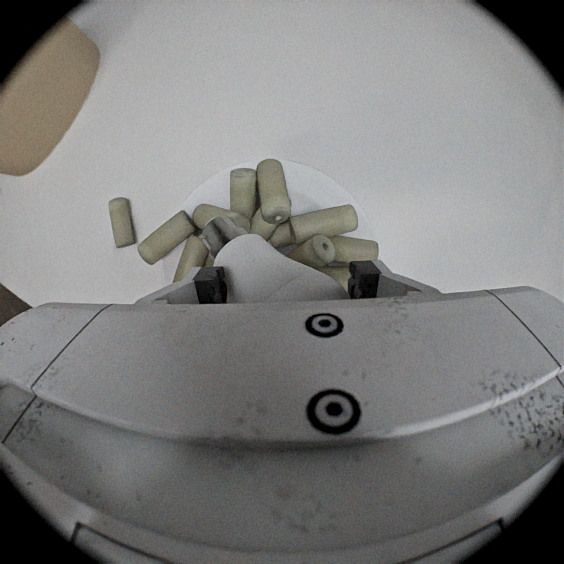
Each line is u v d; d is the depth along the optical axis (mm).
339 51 238
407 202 269
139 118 248
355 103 251
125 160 256
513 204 269
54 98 178
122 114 245
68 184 256
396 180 265
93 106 240
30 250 267
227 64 240
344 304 58
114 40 219
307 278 101
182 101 247
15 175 234
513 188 265
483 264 281
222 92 247
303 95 249
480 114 248
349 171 264
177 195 264
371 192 267
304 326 50
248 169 214
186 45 231
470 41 221
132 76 236
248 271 109
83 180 257
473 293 57
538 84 224
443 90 244
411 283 81
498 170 261
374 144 259
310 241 191
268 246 123
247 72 243
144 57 231
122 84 237
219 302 102
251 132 256
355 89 248
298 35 233
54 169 251
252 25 229
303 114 253
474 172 263
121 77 235
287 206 198
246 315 55
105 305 62
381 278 91
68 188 257
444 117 251
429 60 236
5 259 267
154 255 212
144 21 216
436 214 271
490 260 281
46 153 237
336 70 243
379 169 263
